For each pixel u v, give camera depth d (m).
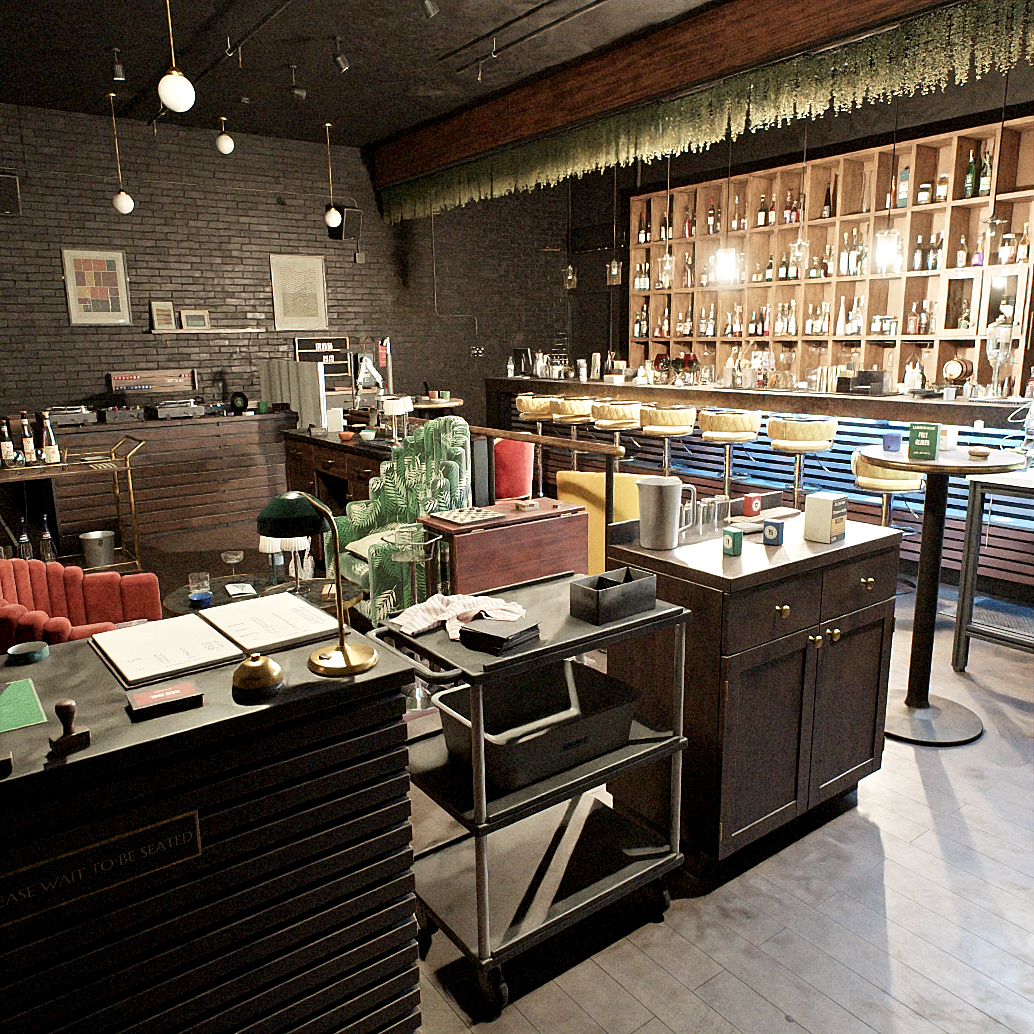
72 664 1.532
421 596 3.779
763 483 5.941
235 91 7.156
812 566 2.263
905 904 2.207
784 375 6.117
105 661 1.531
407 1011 1.650
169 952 1.320
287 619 1.699
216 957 1.375
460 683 3.592
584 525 3.797
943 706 3.279
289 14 5.479
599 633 1.841
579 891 2.023
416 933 1.611
